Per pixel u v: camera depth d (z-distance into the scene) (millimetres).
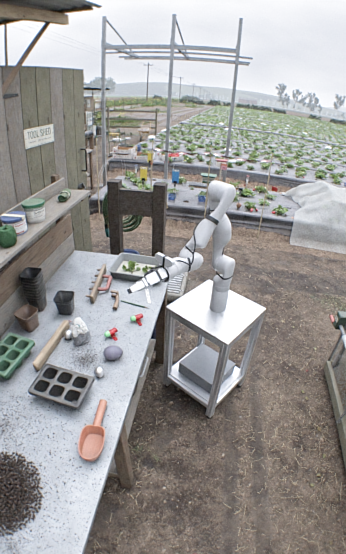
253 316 1684
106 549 1180
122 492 1454
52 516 673
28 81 1500
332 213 4627
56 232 1644
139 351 1247
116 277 1678
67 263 1784
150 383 2122
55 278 1645
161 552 1193
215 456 1678
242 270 3503
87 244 2728
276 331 2659
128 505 1395
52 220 1301
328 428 1838
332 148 12736
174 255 3693
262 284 3285
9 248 1062
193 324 1612
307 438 1780
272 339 2569
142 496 1445
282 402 2026
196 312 1686
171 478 1548
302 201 4988
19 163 1653
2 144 1196
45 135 1802
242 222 4295
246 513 1382
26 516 652
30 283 1296
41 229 1220
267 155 8643
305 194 6432
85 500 729
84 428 888
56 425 925
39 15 1255
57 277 1654
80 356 1194
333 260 3884
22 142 1625
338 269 3687
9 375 1047
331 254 4020
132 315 1434
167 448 1710
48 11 1313
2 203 1288
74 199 1526
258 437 1794
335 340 2583
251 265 3611
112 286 1617
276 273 3498
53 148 1927
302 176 6557
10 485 711
